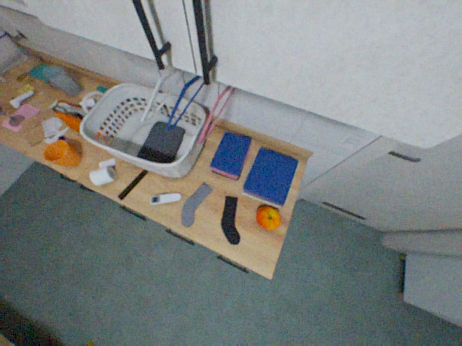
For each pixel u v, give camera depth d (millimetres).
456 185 787
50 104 1025
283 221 761
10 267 1503
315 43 203
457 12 143
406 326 1331
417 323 1339
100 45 823
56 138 929
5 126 963
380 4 157
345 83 228
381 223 1437
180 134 904
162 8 244
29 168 1862
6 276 1478
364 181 1047
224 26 230
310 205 1690
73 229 1620
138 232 1606
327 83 237
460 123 211
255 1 193
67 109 878
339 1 166
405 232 1376
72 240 1583
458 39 155
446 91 191
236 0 200
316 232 1595
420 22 156
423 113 219
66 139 931
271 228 704
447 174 756
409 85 200
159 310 1380
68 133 945
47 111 994
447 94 192
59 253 1544
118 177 845
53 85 1083
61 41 930
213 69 299
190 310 1379
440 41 161
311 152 834
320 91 252
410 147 719
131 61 830
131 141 920
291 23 197
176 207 788
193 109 766
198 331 1328
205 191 809
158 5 243
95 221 1646
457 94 189
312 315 1362
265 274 684
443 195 873
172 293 1423
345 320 1348
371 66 200
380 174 935
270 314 1366
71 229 1620
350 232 1593
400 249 1463
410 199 1010
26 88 1075
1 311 1385
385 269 1478
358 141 661
